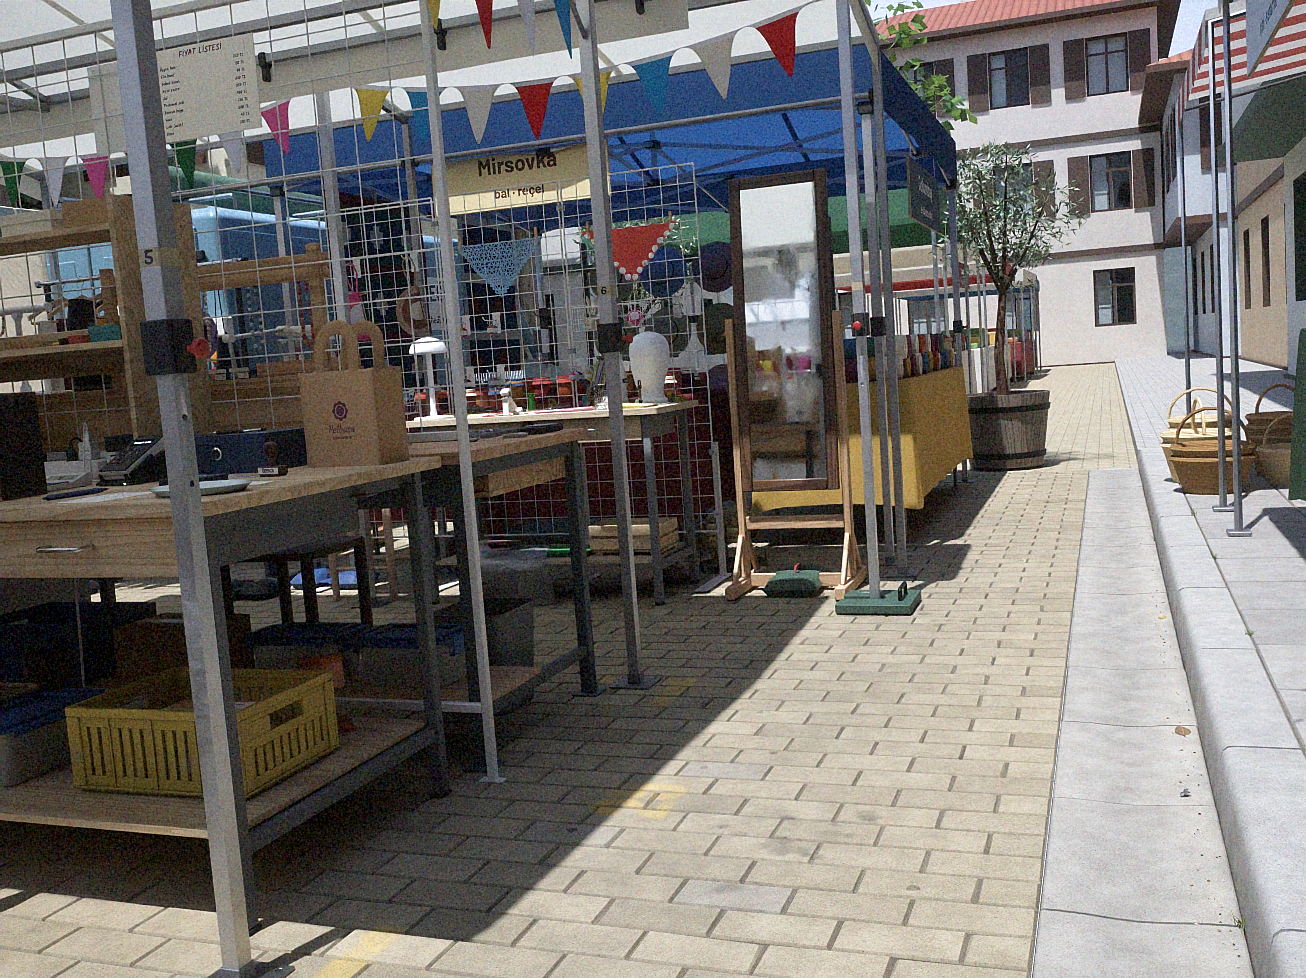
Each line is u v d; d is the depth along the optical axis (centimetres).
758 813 244.5
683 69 489.7
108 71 290.1
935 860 216.3
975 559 505.6
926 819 235.1
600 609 458.9
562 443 328.5
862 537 585.7
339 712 341.9
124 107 174.9
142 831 213.5
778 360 460.2
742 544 469.6
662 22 379.1
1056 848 217.5
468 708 274.2
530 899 212.4
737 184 461.9
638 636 347.9
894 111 538.2
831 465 454.3
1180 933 185.0
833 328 450.6
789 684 337.1
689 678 350.9
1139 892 199.8
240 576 604.4
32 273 622.3
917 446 547.1
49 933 212.6
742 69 503.9
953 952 183.4
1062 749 268.9
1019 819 231.9
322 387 253.1
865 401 418.2
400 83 511.4
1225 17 431.5
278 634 312.8
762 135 762.0
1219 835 218.0
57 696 260.2
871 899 203.0
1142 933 186.5
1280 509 503.2
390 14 402.0
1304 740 229.4
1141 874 206.3
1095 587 434.8
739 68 504.3
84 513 203.6
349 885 223.9
